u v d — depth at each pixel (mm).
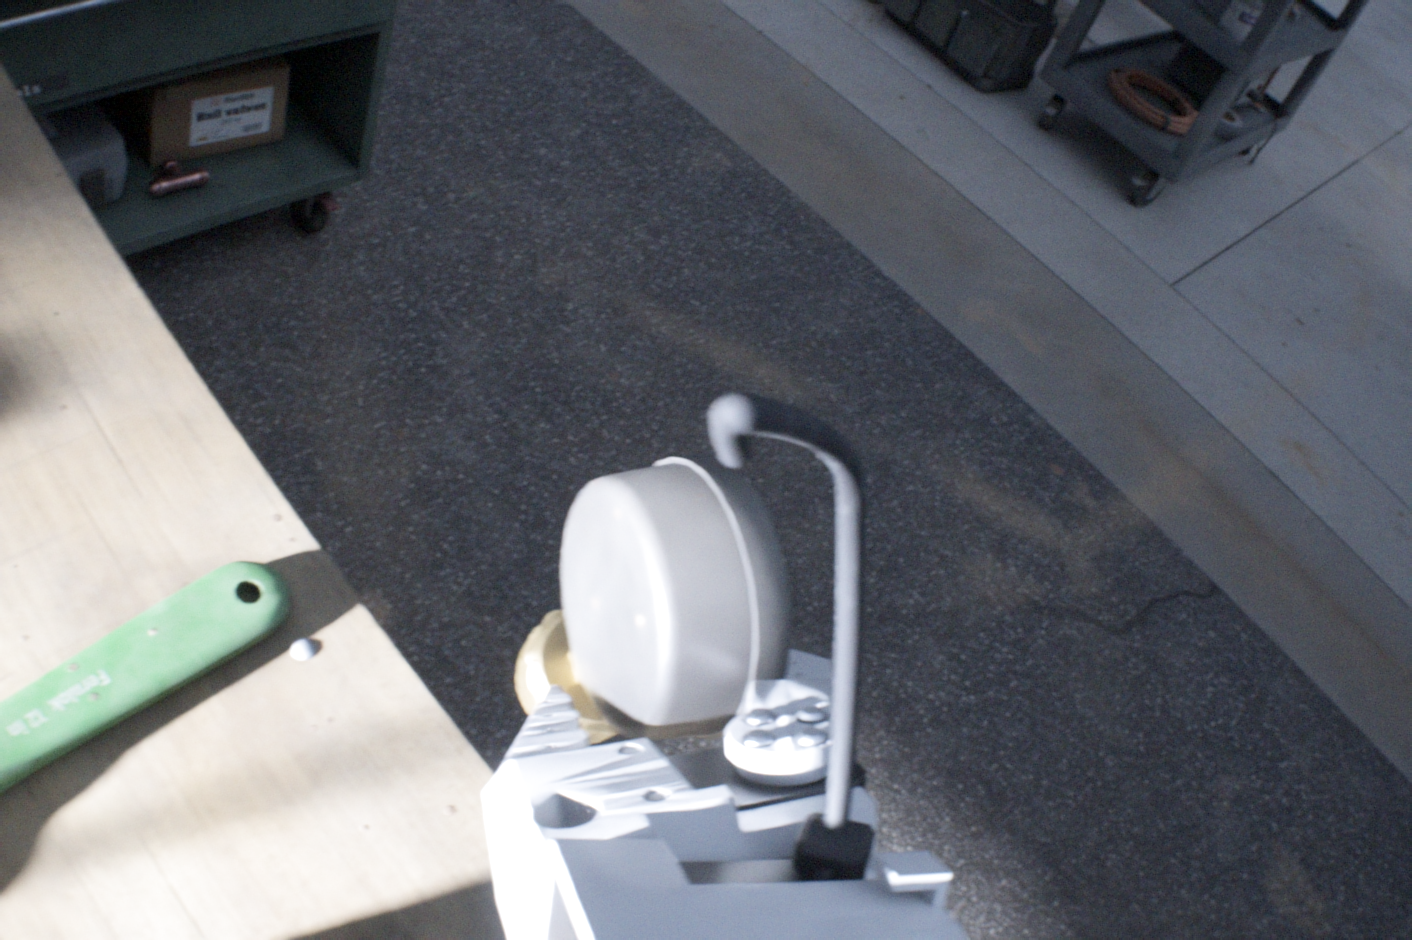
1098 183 2808
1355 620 2069
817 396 1993
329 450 1616
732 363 1982
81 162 1484
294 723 452
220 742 436
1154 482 2133
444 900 425
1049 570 1894
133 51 1310
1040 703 1706
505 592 1557
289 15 1447
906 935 169
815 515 1816
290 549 503
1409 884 1678
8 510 467
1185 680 1826
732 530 256
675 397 1890
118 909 380
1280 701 1861
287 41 1477
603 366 1886
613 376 1878
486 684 1460
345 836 429
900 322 2199
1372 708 1923
